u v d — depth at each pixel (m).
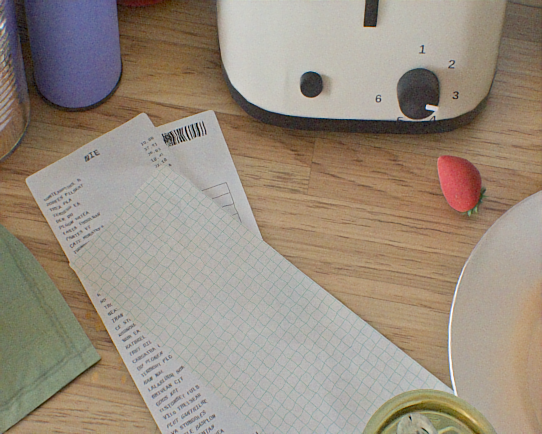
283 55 0.631
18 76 0.644
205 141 0.667
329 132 0.674
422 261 0.625
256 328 0.596
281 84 0.644
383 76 0.637
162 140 0.664
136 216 0.634
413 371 0.586
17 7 0.686
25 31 0.698
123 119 0.675
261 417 0.568
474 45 0.631
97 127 0.671
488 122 0.681
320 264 0.622
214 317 0.599
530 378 0.580
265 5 0.615
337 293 0.612
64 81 0.663
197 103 0.683
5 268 0.605
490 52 0.646
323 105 0.651
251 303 0.604
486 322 0.584
